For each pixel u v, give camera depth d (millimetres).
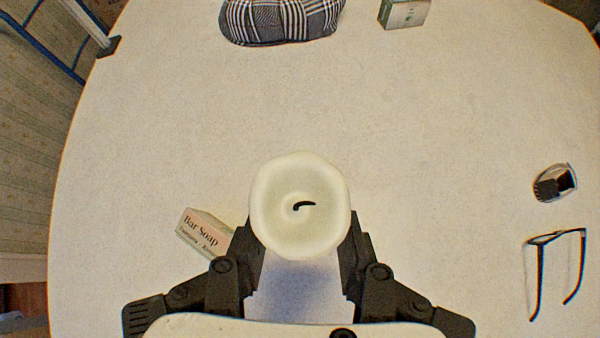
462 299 254
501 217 282
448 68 364
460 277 264
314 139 334
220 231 242
